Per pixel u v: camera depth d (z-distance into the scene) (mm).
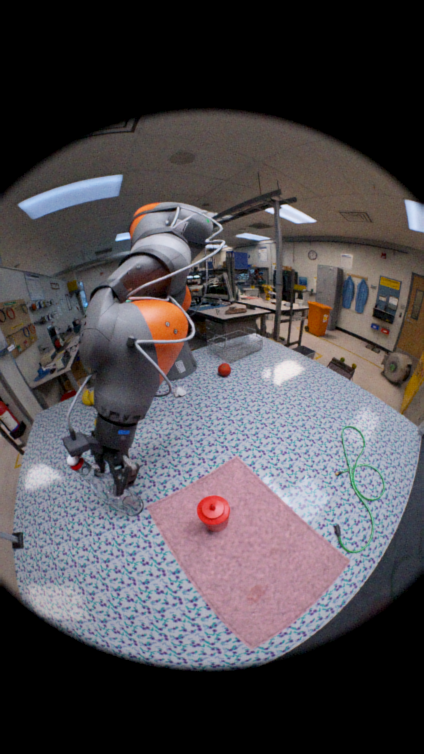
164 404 711
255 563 239
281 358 945
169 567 243
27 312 1148
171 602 169
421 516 117
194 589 199
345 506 296
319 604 113
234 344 1136
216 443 539
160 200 1448
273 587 181
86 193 736
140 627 100
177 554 270
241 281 5841
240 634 93
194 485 424
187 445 541
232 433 566
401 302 1907
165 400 731
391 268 1730
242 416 623
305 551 235
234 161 663
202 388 777
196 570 237
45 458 477
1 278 630
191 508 370
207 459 494
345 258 2611
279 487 393
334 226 1890
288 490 381
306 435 516
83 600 122
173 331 233
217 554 268
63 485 397
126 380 216
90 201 919
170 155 527
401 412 1197
